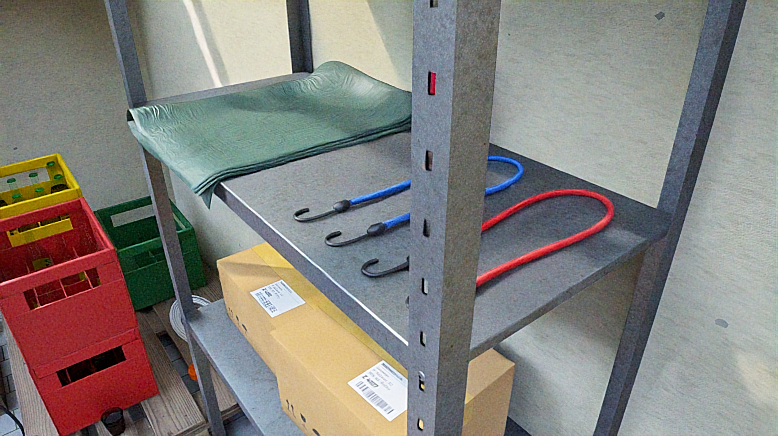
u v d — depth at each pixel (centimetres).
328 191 69.5
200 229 251.8
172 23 193.2
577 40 67.3
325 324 96.0
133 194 260.4
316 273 55.4
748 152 55.2
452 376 43.2
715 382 66.2
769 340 59.2
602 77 66.1
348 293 50.8
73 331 145.0
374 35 100.3
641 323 68.1
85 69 226.2
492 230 60.7
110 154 246.4
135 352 159.5
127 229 232.3
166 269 208.1
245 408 104.9
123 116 243.5
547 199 67.2
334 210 63.9
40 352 141.3
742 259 59.1
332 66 107.0
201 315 129.1
